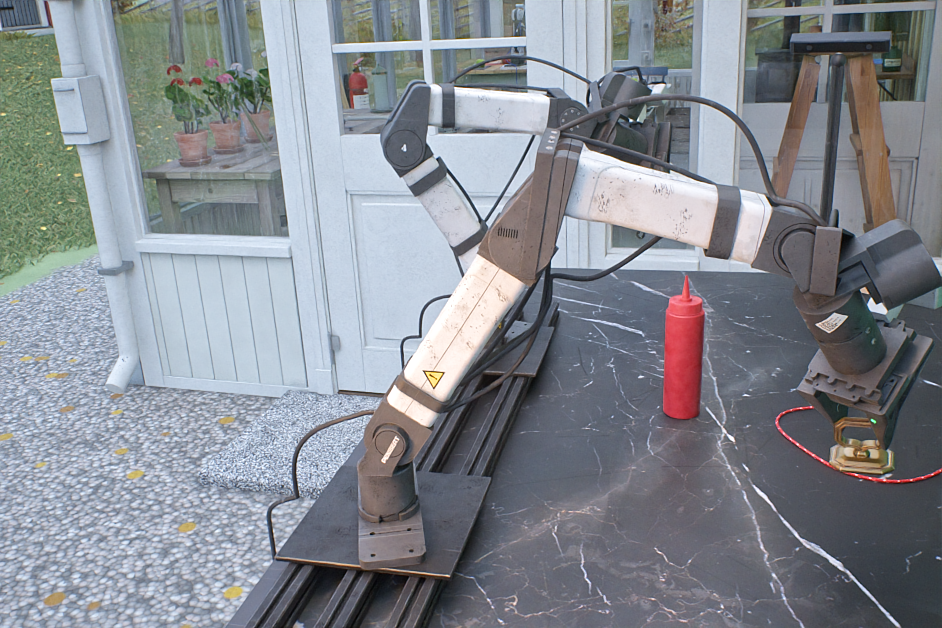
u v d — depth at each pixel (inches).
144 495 110.23
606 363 58.67
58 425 129.73
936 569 37.35
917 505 41.72
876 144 104.85
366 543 38.18
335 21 199.34
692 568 38.30
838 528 40.39
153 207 252.15
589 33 103.58
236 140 147.00
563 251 113.48
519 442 49.43
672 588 37.15
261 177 130.48
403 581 38.57
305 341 129.69
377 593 37.91
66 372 148.04
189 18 727.72
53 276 200.08
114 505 108.44
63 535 102.98
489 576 38.56
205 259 130.07
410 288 121.87
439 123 52.40
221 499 108.37
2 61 490.30
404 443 37.57
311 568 37.83
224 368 135.86
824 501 42.45
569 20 102.99
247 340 132.83
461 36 712.79
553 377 57.10
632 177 32.80
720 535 40.39
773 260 32.55
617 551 39.71
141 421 129.44
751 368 56.71
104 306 178.64
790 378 55.05
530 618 35.91
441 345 36.47
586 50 103.96
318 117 116.99
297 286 126.89
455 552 37.89
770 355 58.41
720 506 42.54
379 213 119.38
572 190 32.95
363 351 127.31
